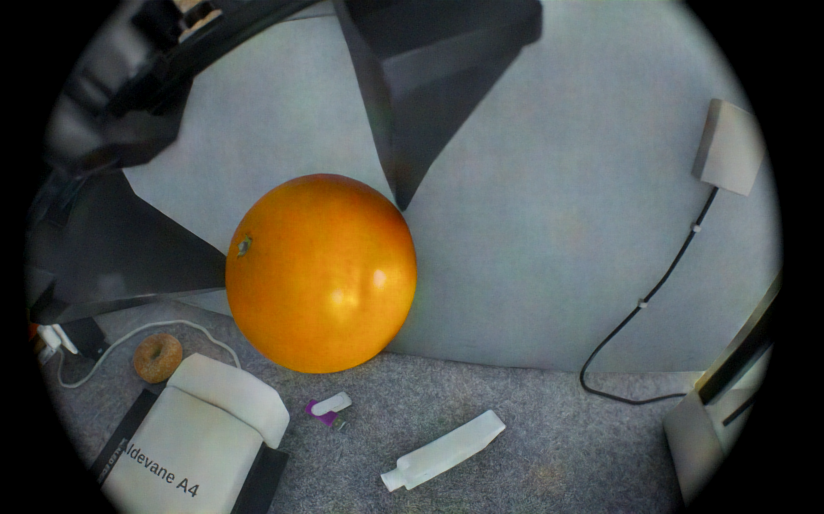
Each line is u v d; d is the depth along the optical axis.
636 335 0.357
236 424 0.247
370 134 0.285
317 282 0.084
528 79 0.229
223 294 0.460
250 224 0.094
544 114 0.243
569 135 0.248
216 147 0.317
